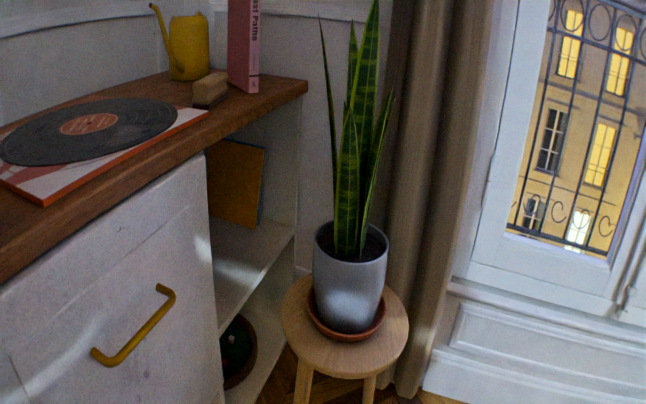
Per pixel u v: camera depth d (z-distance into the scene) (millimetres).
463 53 634
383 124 573
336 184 590
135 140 426
